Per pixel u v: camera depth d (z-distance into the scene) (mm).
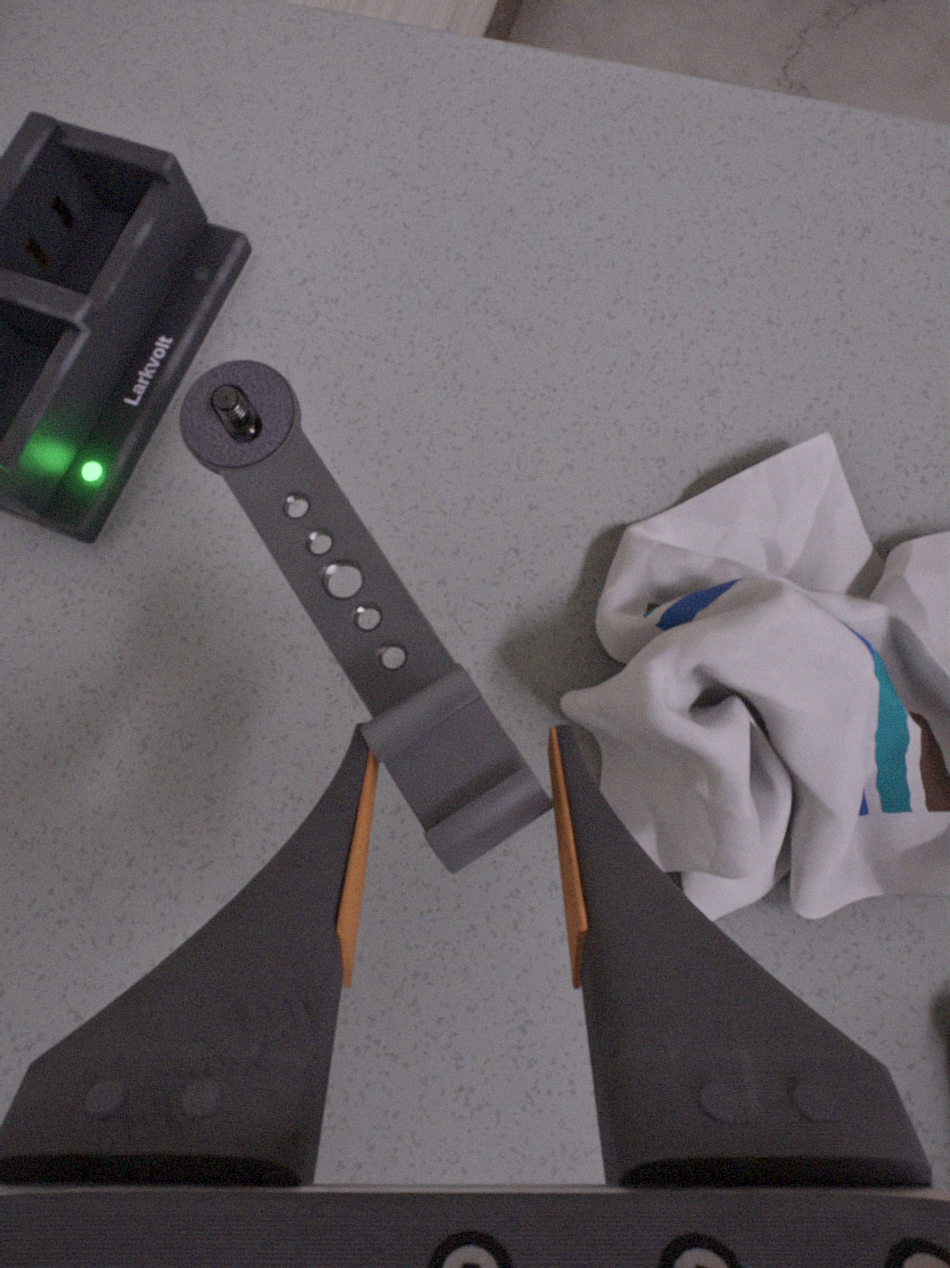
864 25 1354
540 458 382
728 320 393
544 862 336
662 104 428
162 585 381
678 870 310
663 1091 99
